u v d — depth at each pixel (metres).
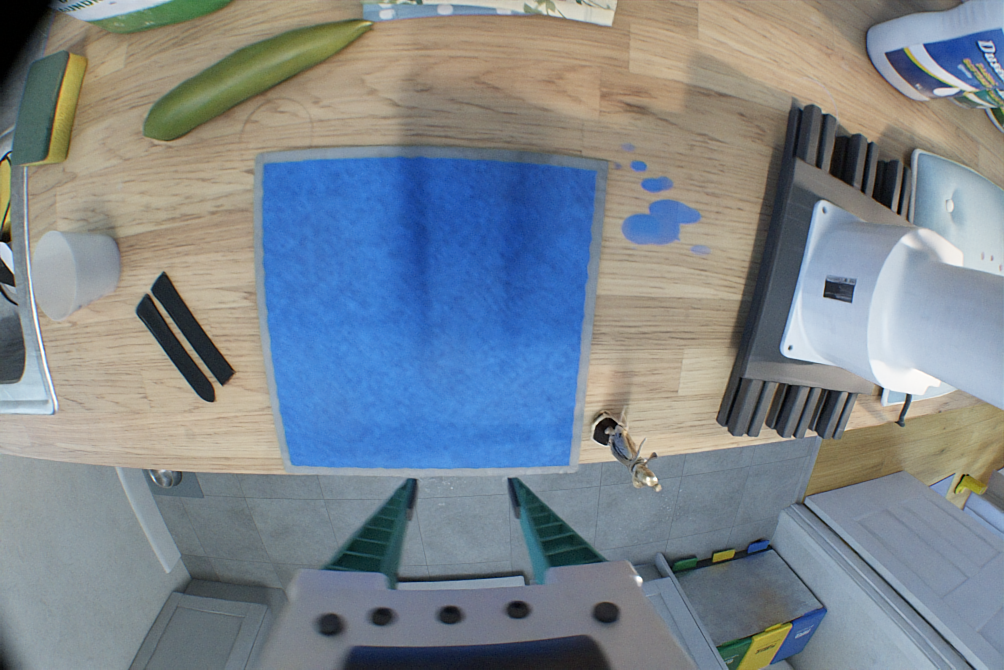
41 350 0.187
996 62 0.158
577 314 0.298
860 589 1.254
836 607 1.373
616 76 0.246
